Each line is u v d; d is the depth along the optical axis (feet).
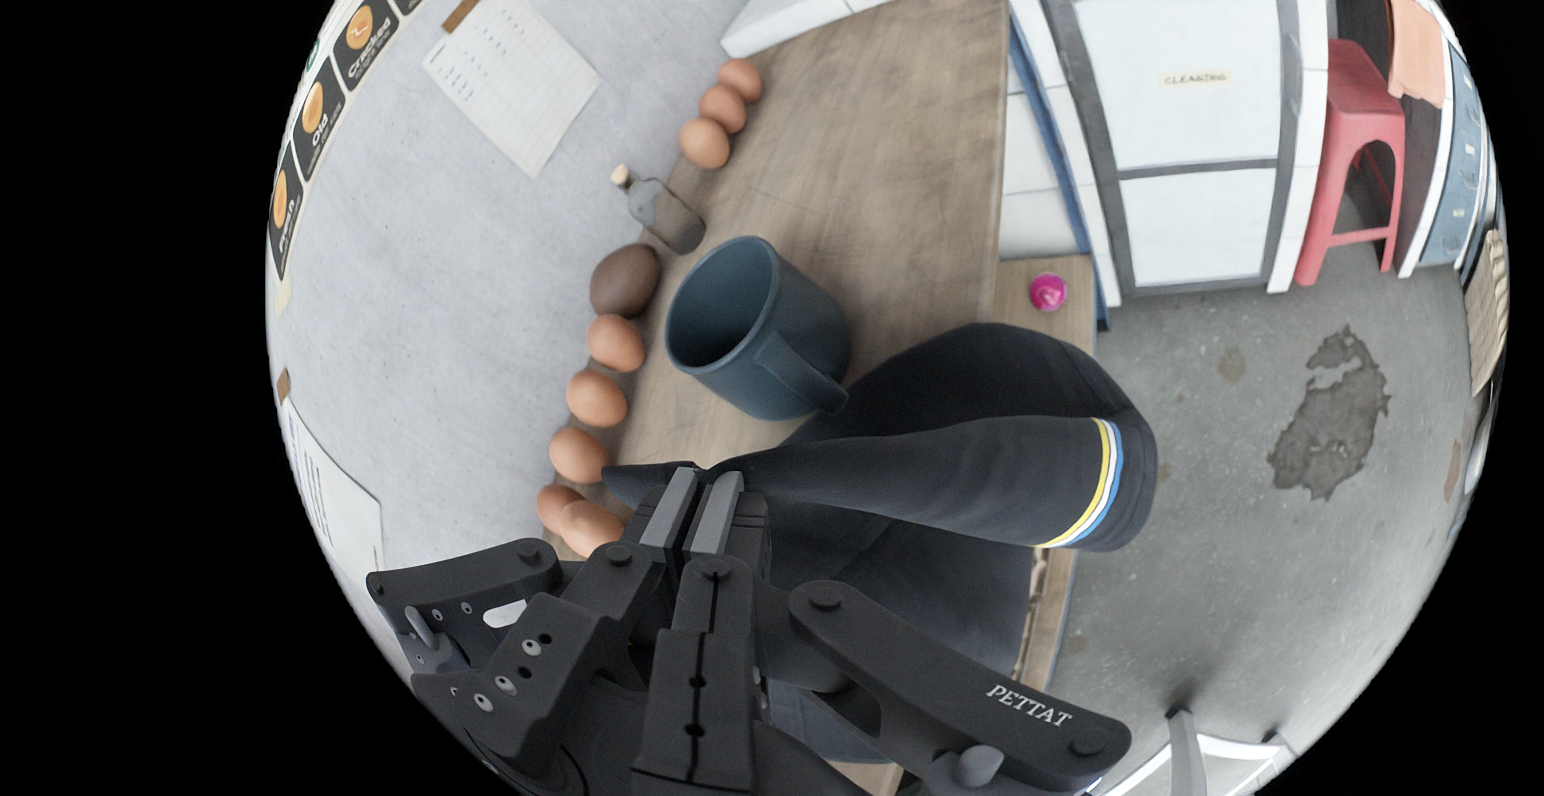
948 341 0.871
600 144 1.584
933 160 1.165
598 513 0.909
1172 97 1.862
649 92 1.779
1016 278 3.016
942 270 0.992
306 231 0.404
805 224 1.257
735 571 0.242
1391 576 1.062
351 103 0.543
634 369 1.247
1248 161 1.980
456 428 1.006
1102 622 2.411
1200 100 1.817
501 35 1.126
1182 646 2.028
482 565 0.173
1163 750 1.218
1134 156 2.228
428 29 0.816
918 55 1.444
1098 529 0.599
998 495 0.487
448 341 1.027
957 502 0.464
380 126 0.723
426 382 0.929
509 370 1.225
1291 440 2.344
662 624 0.231
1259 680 1.477
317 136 0.373
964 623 0.533
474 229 1.133
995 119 1.144
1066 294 2.713
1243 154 1.975
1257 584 1.979
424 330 0.945
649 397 1.215
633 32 1.679
